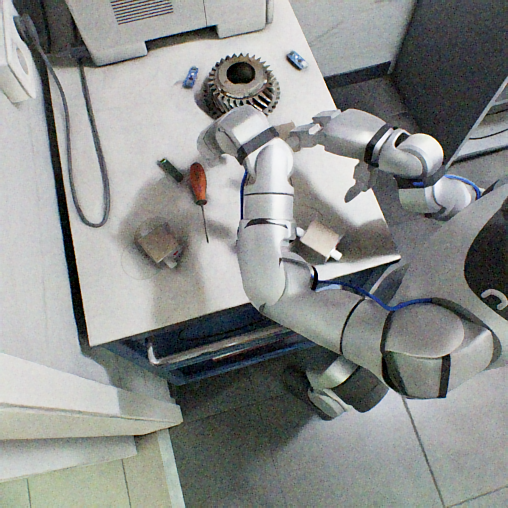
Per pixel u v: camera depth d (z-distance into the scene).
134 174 0.803
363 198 0.774
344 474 1.399
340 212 0.766
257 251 0.533
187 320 0.715
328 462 1.413
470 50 1.390
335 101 1.889
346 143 0.614
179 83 0.871
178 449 1.439
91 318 0.715
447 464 1.399
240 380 1.509
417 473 1.393
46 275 0.674
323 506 1.370
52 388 0.559
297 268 0.542
